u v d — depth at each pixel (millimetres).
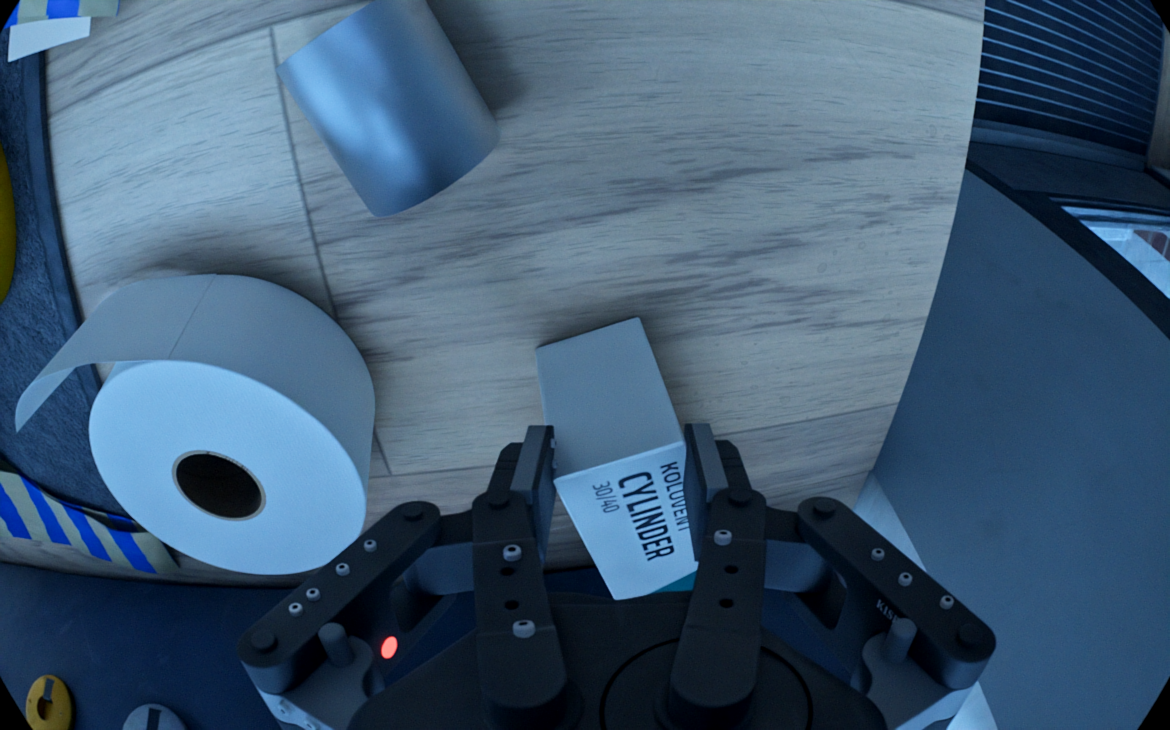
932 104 173
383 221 176
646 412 175
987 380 345
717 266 204
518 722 70
